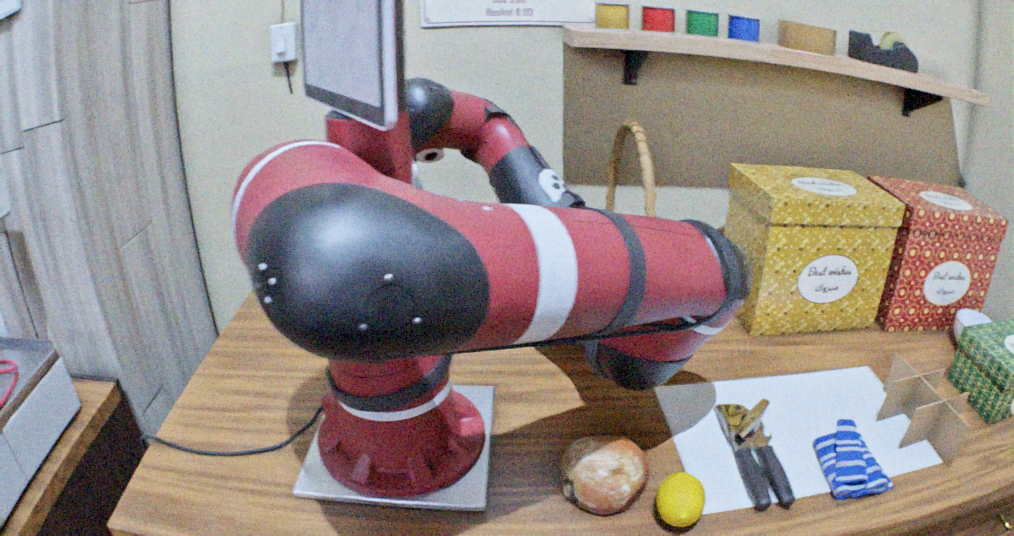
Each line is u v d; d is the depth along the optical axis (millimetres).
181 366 1032
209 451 671
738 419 737
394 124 434
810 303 928
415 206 380
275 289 346
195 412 746
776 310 928
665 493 590
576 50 983
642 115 1039
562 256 430
